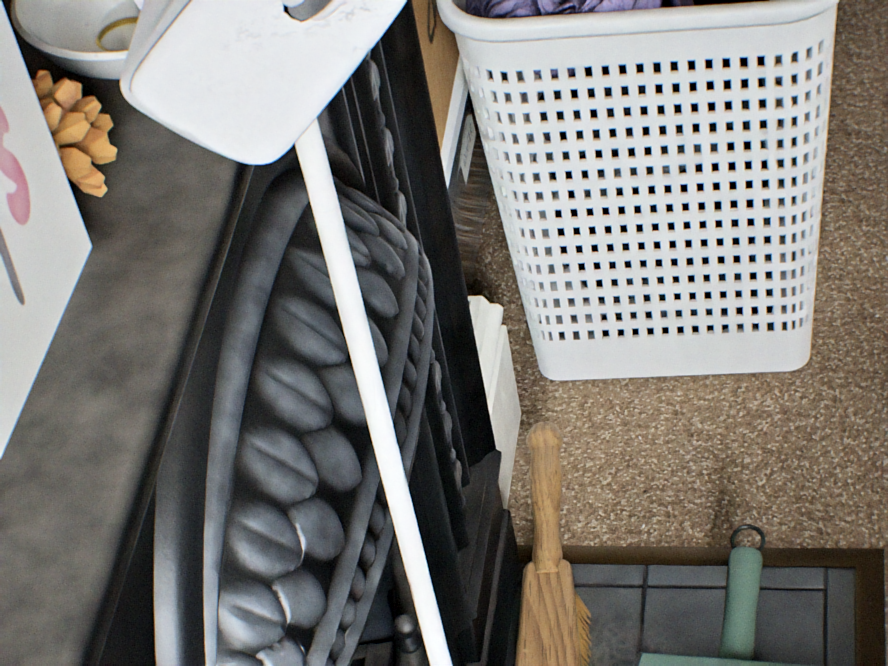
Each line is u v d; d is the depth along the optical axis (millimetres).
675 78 1593
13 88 508
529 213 1910
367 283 1032
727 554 1716
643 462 1812
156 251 555
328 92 394
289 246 1005
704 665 1561
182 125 403
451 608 1494
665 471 1801
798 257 1749
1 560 482
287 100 395
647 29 1545
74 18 625
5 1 653
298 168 1080
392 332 1036
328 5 369
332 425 965
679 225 1722
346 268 570
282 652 918
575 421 1858
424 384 1049
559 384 1895
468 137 1941
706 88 1648
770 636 1653
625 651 1661
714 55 1573
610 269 1774
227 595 907
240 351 940
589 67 1679
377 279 1043
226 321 946
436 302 1463
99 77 599
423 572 672
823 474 1775
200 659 886
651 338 1839
